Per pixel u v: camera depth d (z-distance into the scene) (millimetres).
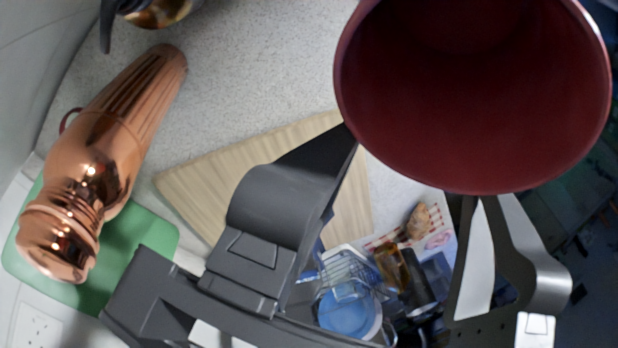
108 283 350
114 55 271
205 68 319
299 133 398
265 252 60
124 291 51
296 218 57
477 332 64
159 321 54
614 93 1310
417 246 779
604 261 1547
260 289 54
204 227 509
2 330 141
